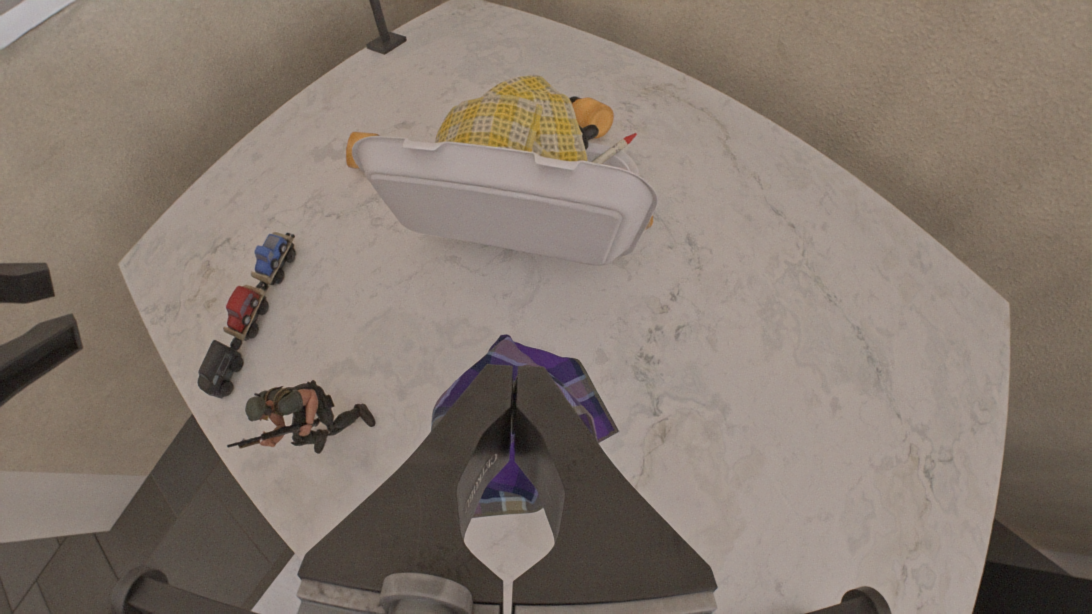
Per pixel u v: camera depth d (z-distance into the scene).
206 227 0.462
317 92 0.577
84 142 0.477
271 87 0.791
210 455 1.019
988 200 0.409
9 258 0.432
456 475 0.087
